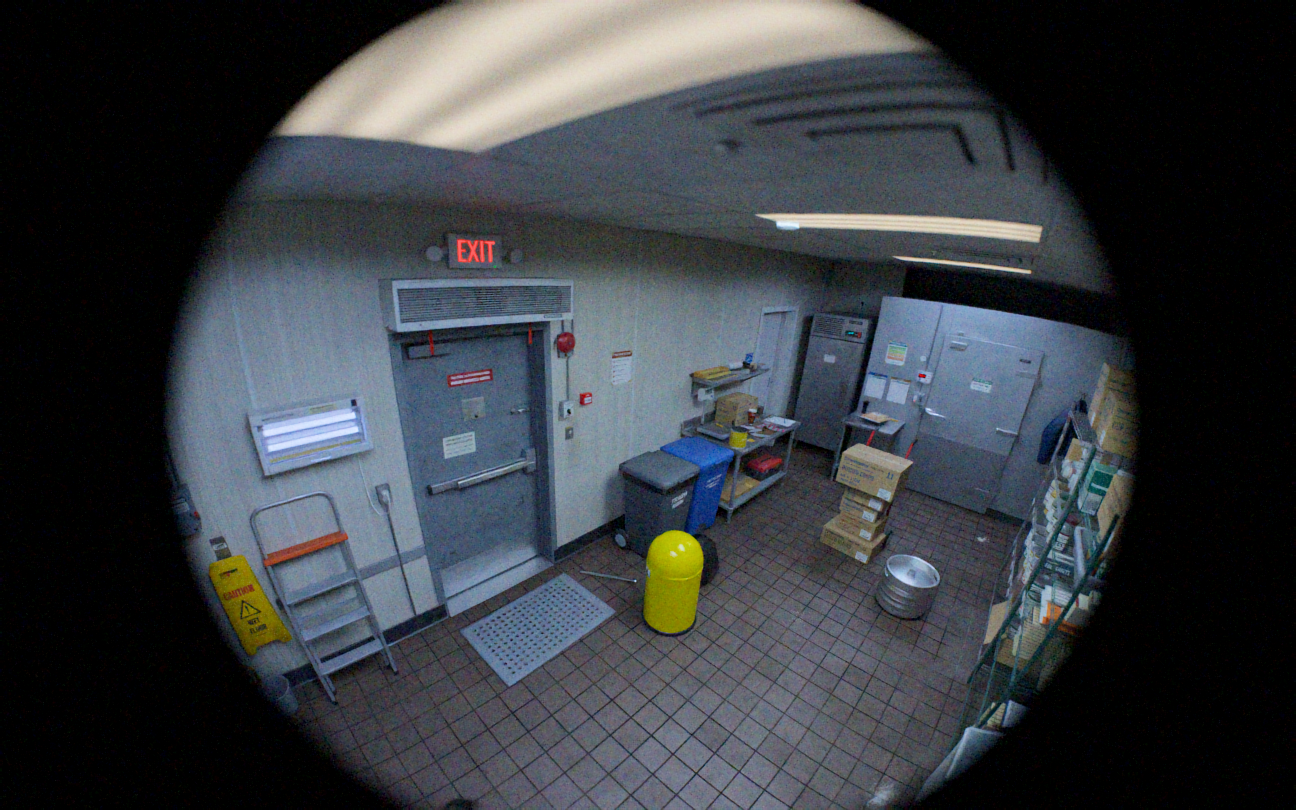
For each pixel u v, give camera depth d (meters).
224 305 1.496
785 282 4.906
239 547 1.770
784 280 4.871
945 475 4.651
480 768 1.869
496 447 2.916
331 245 1.746
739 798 1.808
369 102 0.596
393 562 2.409
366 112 0.643
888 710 2.267
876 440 5.169
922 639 2.792
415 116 0.694
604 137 0.855
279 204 1.532
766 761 1.997
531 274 2.547
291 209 1.575
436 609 2.733
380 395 2.119
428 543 2.559
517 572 3.309
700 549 2.732
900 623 2.950
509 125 0.773
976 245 2.043
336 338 1.886
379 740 1.911
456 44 0.431
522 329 2.606
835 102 0.542
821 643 2.778
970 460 4.431
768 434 4.207
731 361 4.551
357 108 0.616
